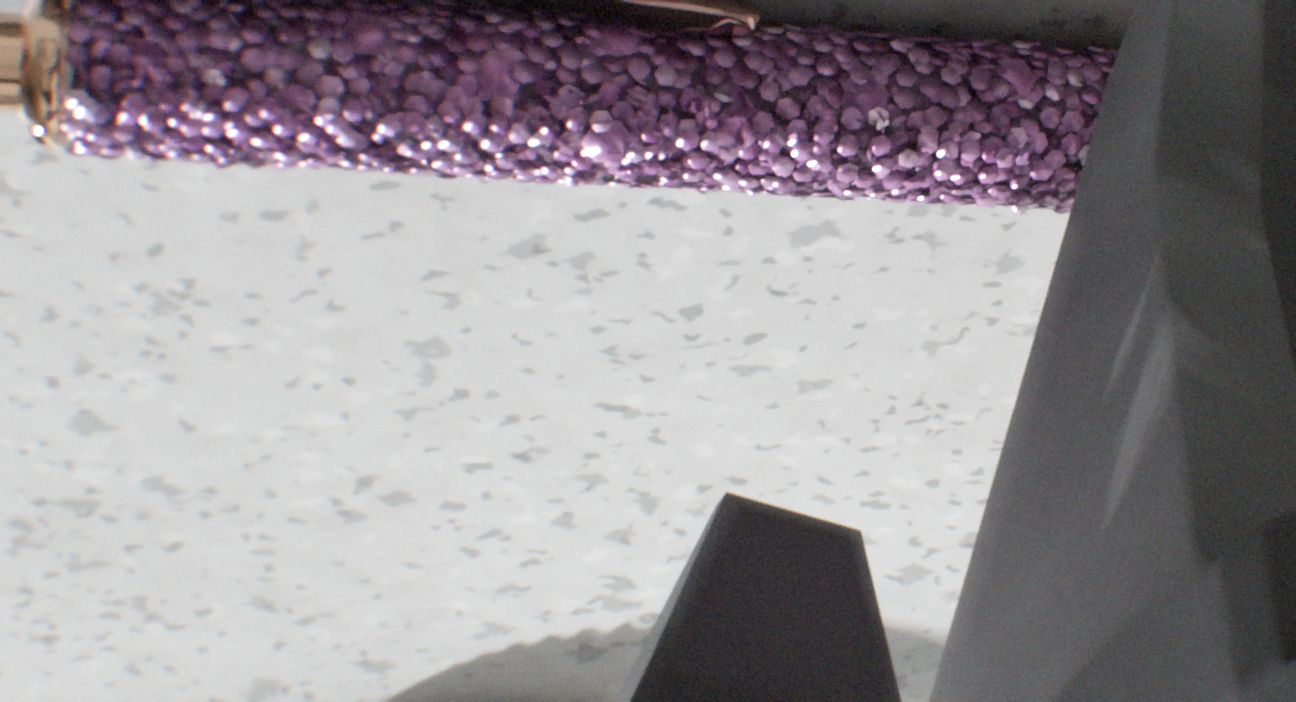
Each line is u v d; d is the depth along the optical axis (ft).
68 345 0.734
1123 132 0.487
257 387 0.759
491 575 0.860
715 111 0.624
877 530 0.858
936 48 0.643
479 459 0.801
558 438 0.795
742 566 0.672
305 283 0.720
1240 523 0.331
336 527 0.827
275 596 0.860
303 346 0.744
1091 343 0.421
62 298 0.716
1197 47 0.499
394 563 0.849
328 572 0.850
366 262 0.714
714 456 0.812
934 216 0.719
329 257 0.711
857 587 0.685
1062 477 0.392
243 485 0.802
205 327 0.733
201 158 0.611
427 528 0.832
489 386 0.769
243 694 0.914
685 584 0.661
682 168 0.629
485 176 0.626
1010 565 0.392
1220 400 0.365
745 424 0.798
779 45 0.633
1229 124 0.476
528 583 0.867
